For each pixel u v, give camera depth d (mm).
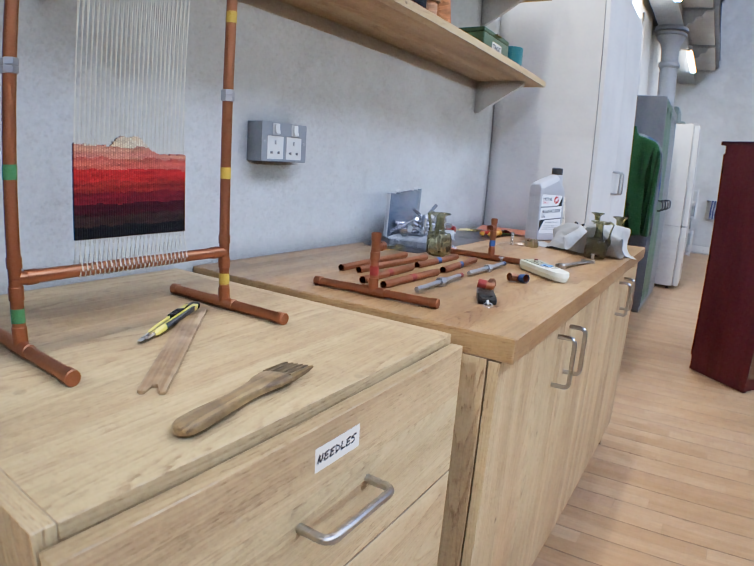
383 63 1541
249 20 1106
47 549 291
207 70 1042
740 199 2765
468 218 2222
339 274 1101
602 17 1964
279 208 1287
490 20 2013
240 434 432
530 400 941
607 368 1749
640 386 2799
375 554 622
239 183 1169
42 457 366
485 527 852
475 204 2260
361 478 562
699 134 5355
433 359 675
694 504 1718
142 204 655
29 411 432
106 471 360
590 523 1620
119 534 316
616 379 2039
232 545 408
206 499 377
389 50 1555
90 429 415
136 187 644
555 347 1033
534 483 1104
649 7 5606
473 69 1833
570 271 1318
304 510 484
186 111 1020
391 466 616
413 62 1676
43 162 807
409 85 1678
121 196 629
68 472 353
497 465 840
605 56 1984
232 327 710
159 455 389
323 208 1427
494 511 879
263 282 989
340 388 539
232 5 707
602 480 1873
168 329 682
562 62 2076
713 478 1883
